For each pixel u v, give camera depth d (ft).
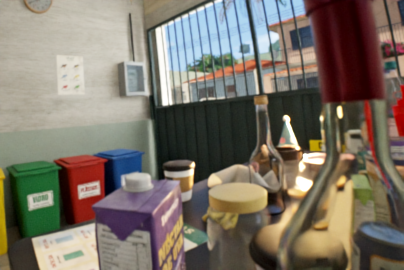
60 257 1.242
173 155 8.964
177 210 0.776
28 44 7.580
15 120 7.118
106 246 0.636
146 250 0.585
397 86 3.741
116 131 9.171
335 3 0.296
